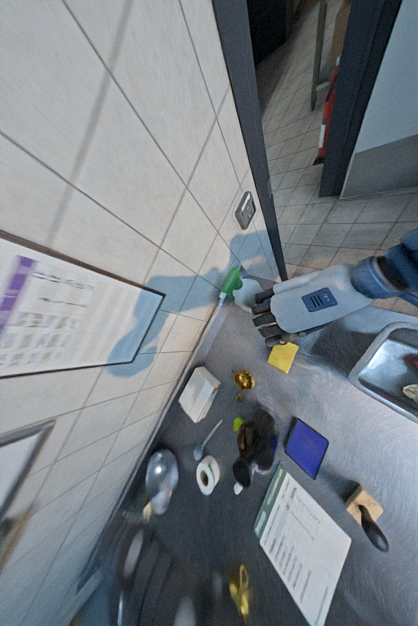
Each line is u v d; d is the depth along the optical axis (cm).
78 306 26.2
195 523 53.4
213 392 54.7
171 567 9.3
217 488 51.7
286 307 27.9
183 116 27.3
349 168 108.2
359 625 33.1
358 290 21.1
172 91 25.1
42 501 39.0
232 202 44.0
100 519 62.0
